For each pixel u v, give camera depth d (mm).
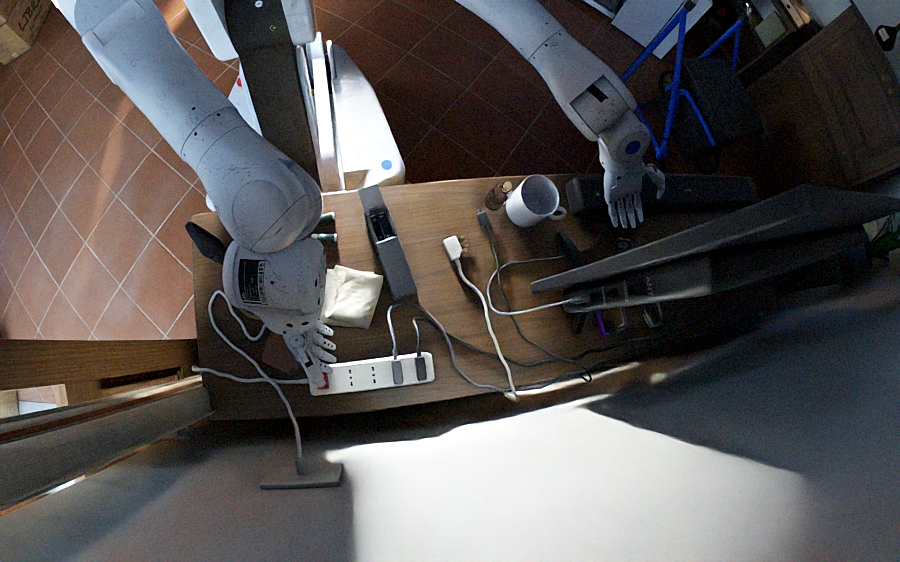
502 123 1402
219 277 744
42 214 1339
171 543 302
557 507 319
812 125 875
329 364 706
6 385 379
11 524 235
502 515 334
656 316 741
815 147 900
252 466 588
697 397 486
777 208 161
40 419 336
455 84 1424
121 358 747
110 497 399
